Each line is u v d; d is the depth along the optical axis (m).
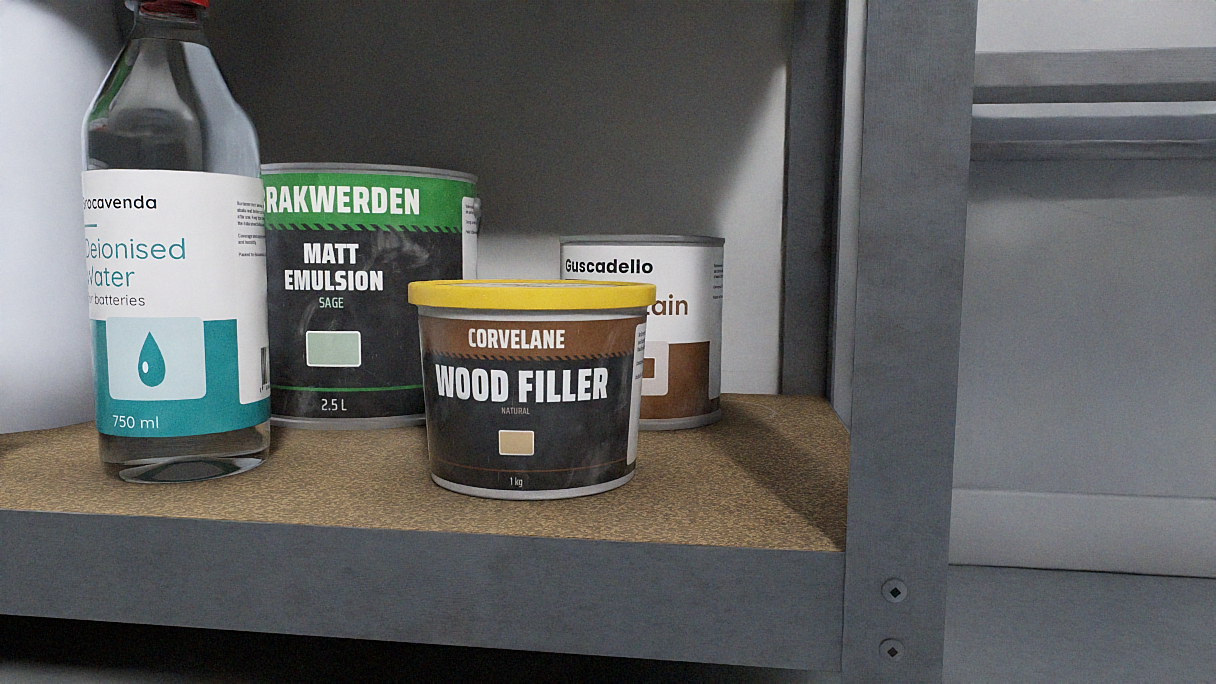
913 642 0.311
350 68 0.703
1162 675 0.497
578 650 0.330
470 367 0.368
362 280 0.513
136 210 0.377
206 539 0.346
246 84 0.716
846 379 0.678
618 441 0.390
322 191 0.505
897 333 0.301
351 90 0.705
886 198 0.296
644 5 0.668
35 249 0.487
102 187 0.379
